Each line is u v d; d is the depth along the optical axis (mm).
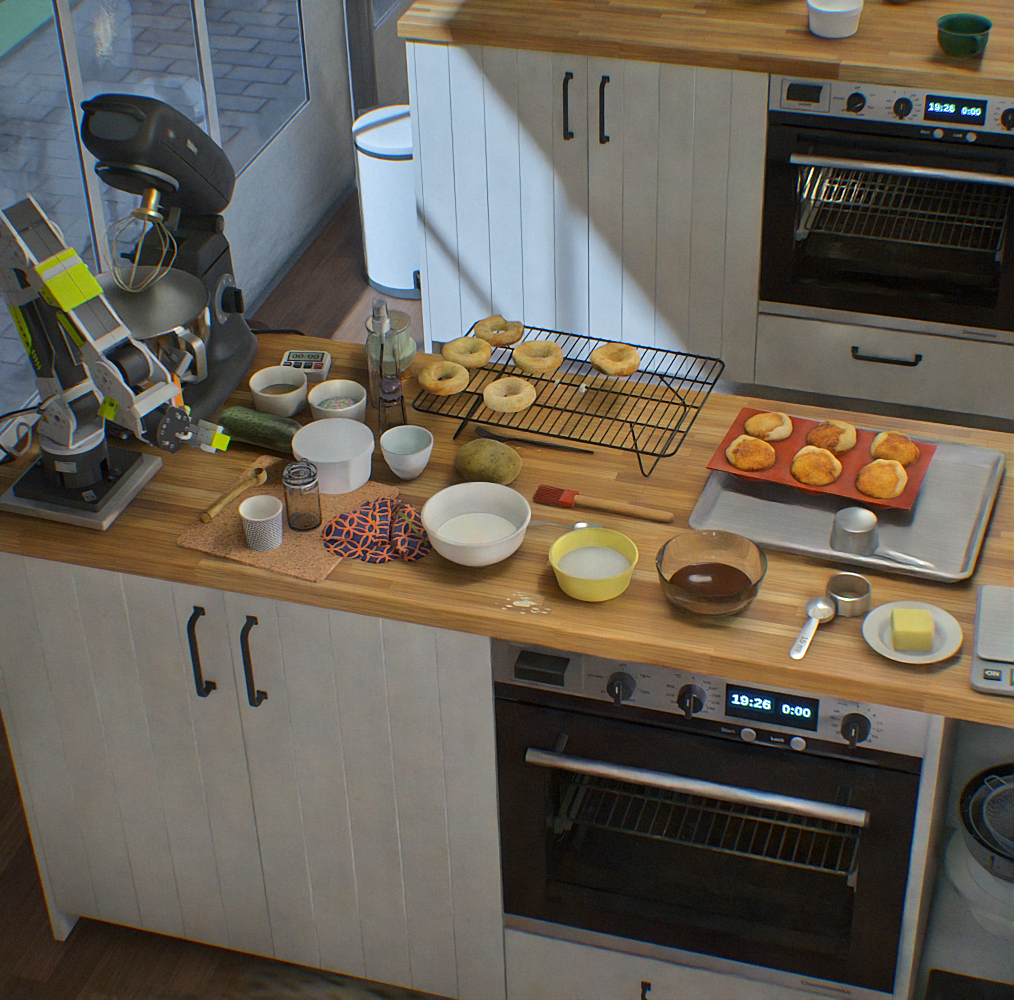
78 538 2912
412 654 2846
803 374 4698
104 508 2942
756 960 3001
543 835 2981
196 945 3478
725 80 4331
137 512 2961
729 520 2907
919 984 3245
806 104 4307
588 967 3122
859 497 2881
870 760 2709
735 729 2748
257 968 3432
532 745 2880
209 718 3049
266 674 2957
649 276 4667
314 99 5464
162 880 3310
